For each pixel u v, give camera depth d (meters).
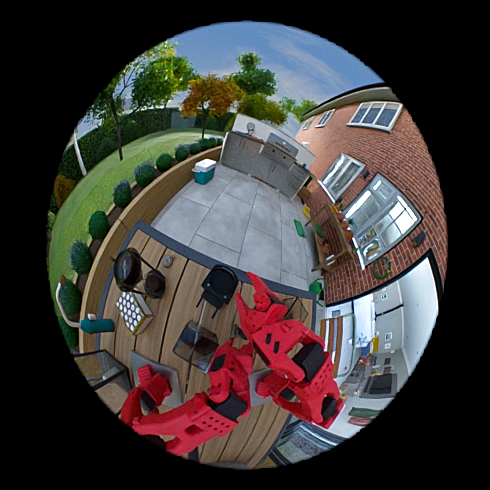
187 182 1.423
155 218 0.954
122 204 0.430
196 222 1.174
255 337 0.085
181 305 0.211
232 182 1.869
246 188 1.927
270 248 1.414
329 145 1.791
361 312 1.182
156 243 0.248
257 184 2.195
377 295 1.750
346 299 0.955
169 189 1.041
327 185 2.268
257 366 0.186
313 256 1.759
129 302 0.105
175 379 0.080
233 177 1.990
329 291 1.345
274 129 1.549
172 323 0.175
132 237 0.208
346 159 1.347
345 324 1.287
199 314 0.220
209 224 1.232
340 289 1.128
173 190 1.144
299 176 1.901
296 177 1.947
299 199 2.875
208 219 1.260
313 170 2.771
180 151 0.993
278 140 1.468
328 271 1.398
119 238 0.421
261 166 1.983
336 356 0.225
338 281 1.229
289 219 1.975
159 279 0.190
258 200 1.861
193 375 0.116
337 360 0.202
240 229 1.373
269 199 2.040
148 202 0.735
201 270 0.279
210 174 1.533
